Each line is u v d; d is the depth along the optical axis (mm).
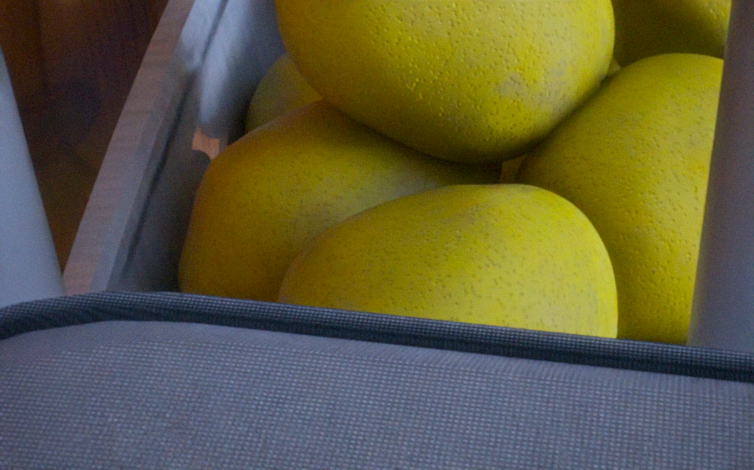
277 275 415
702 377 237
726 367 236
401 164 422
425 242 349
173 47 483
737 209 263
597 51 405
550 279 349
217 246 423
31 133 490
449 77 391
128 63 569
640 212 385
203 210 430
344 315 249
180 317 252
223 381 230
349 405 225
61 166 517
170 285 476
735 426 220
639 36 472
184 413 225
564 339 242
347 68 397
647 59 419
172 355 236
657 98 399
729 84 251
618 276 390
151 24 589
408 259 346
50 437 223
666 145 392
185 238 441
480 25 387
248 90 541
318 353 235
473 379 229
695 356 238
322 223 414
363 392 228
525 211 358
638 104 399
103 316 253
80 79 525
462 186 372
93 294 255
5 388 232
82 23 522
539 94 397
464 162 420
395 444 219
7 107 297
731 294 276
